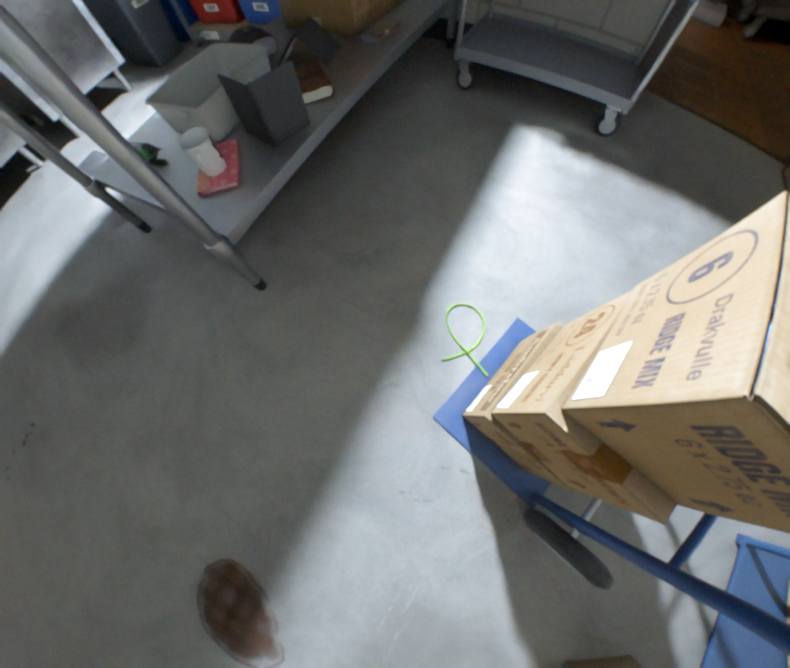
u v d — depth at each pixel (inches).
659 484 9.92
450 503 24.31
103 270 35.77
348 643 21.03
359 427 27.02
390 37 33.25
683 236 31.73
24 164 48.24
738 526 20.88
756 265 6.14
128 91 52.17
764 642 16.30
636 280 30.15
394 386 28.10
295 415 27.77
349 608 21.99
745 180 34.58
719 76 44.79
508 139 38.64
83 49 39.76
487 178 36.28
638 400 7.62
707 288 7.76
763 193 33.66
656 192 34.23
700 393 5.71
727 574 19.56
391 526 24.01
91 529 24.93
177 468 26.67
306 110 26.35
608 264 31.03
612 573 21.23
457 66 45.77
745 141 37.62
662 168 35.67
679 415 6.44
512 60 34.99
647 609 19.77
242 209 24.40
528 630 20.41
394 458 25.89
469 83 41.48
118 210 32.12
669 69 45.02
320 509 24.81
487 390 24.62
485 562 22.53
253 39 30.93
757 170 35.28
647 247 31.48
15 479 26.87
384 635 21.12
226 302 32.55
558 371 14.27
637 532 22.11
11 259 38.70
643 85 29.01
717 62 46.95
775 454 4.62
